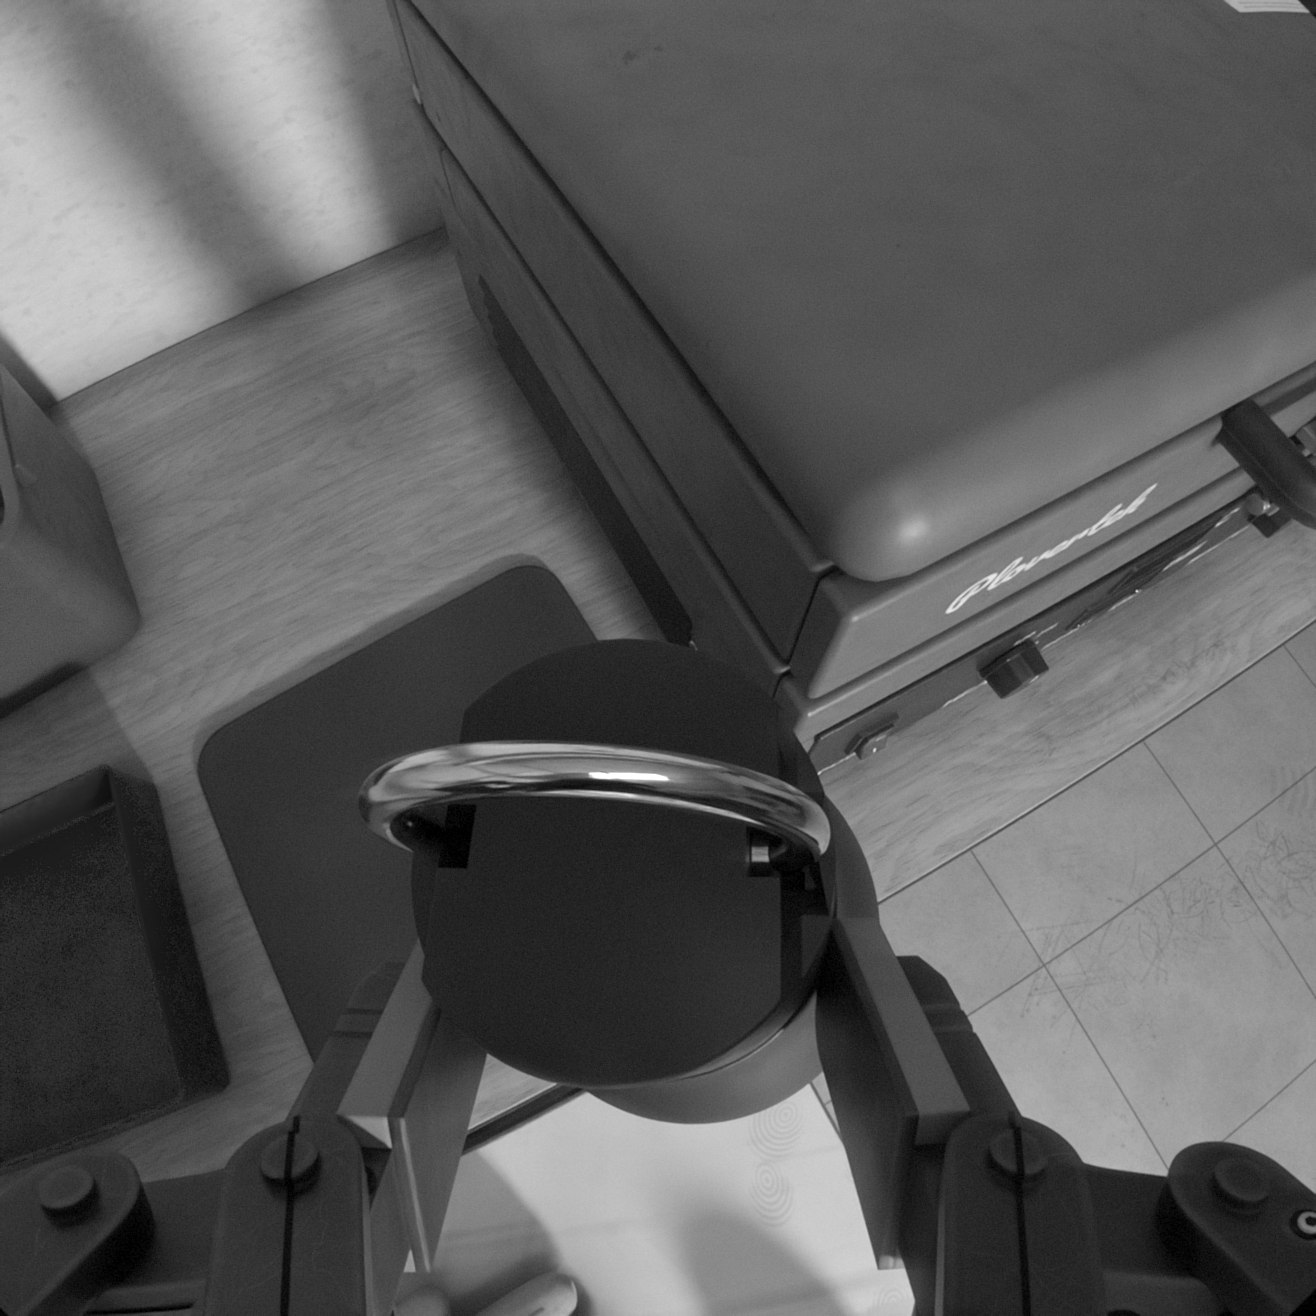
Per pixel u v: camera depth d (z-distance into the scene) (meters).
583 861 0.086
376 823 0.075
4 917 0.457
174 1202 0.063
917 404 0.206
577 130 0.262
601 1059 0.077
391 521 0.559
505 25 0.288
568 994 0.080
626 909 0.083
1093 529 0.279
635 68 0.268
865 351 0.214
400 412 0.595
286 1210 0.058
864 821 0.468
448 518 0.558
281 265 0.629
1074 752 0.479
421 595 0.535
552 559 0.542
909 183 0.240
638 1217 0.393
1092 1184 0.065
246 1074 0.425
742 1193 0.396
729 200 0.239
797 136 0.250
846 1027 0.093
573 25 0.281
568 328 0.373
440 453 0.579
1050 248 0.228
